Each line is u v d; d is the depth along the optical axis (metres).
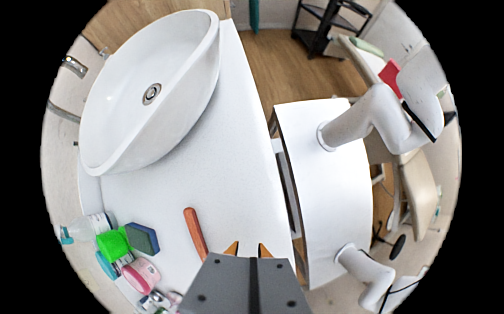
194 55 0.102
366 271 0.183
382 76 0.486
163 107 0.101
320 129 0.430
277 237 0.209
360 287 0.477
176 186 0.222
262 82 1.238
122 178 0.224
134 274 0.115
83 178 0.146
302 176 0.419
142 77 0.236
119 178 0.224
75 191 0.104
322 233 0.388
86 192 0.148
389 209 1.020
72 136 0.107
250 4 0.843
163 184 0.223
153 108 0.094
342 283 0.695
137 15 0.110
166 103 0.102
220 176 0.225
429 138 0.066
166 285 0.182
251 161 0.228
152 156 0.148
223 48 0.268
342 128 0.302
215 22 0.113
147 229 0.196
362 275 0.185
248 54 1.304
